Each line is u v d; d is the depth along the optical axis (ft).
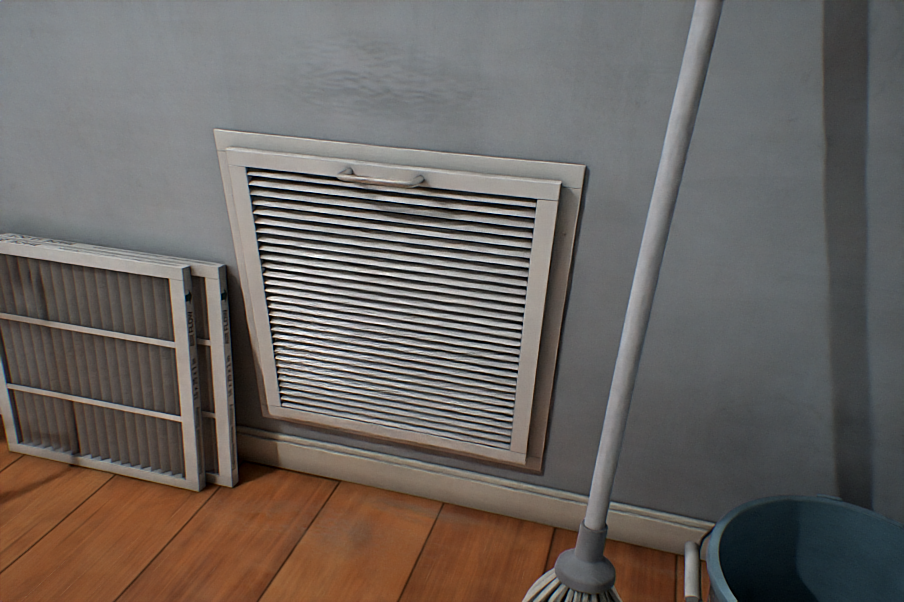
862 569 3.075
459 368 3.459
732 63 2.414
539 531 3.845
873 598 3.082
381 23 2.666
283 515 3.909
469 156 2.841
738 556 3.123
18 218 3.767
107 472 4.201
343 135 2.966
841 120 2.420
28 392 4.147
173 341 3.694
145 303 3.636
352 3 2.656
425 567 3.603
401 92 2.791
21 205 3.708
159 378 3.847
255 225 3.282
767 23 2.323
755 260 2.771
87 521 3.846
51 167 3.509
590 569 2.663
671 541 3.687
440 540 3.768
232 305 3.692
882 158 2.450
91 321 3.775
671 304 2.977
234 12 2.805
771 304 2.855
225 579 3.511
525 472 3.774
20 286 3.851
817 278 2.744
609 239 2.890
